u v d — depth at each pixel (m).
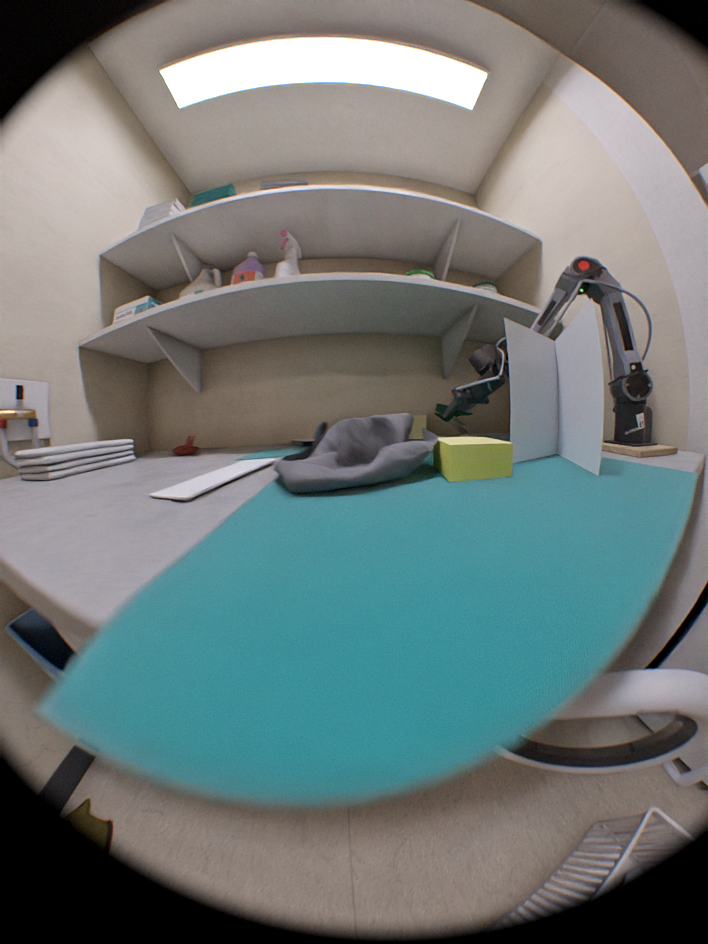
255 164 0.375
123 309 0.273
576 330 0.181
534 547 0.076
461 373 0.731
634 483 0.115
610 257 0.249
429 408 0.722
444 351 0.682
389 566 0.077
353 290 0.394
